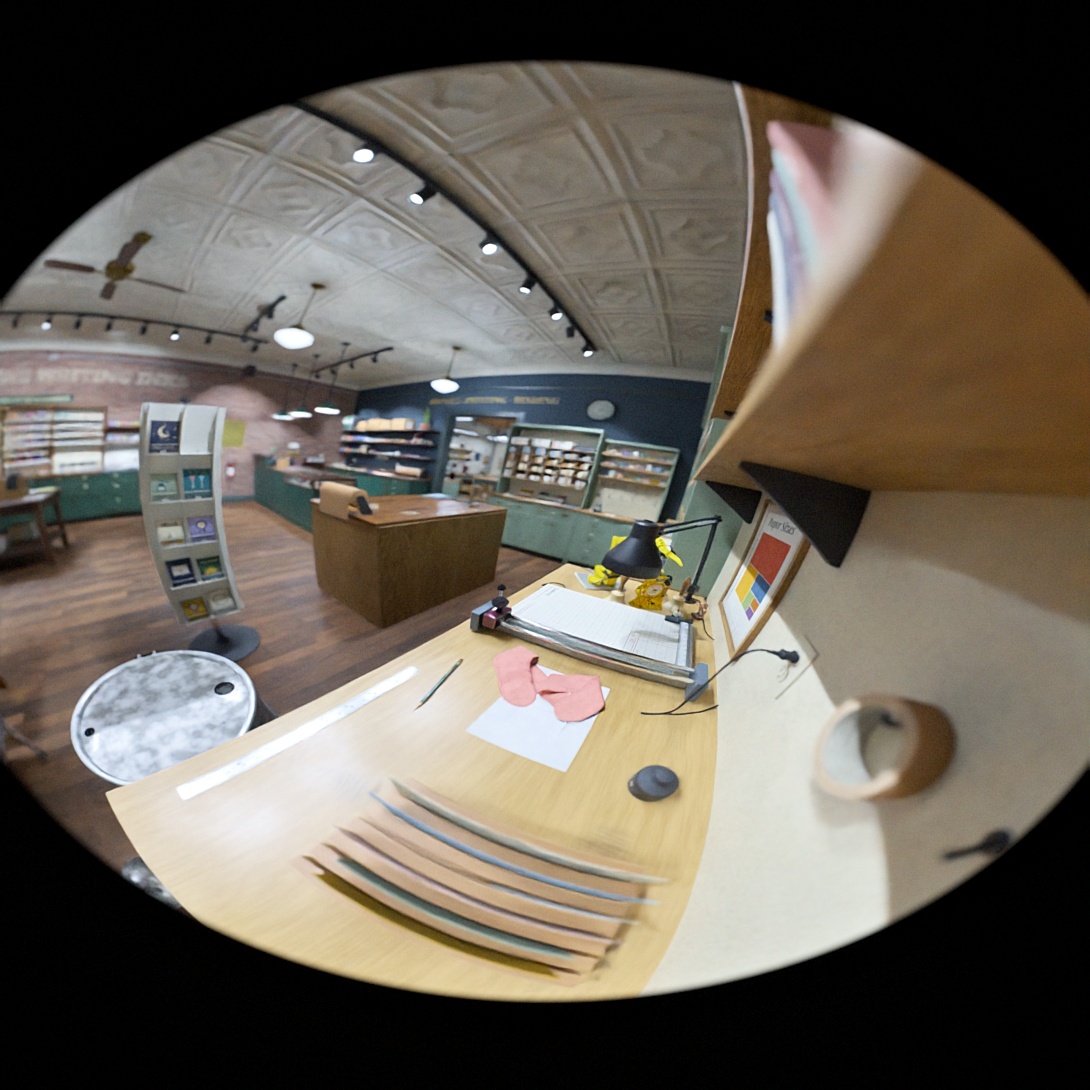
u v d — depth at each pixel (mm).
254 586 1704
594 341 2501
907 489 194
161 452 578
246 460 3855
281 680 980
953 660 89
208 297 990
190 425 653
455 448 8538
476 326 2371
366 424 4920
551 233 913
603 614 804
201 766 128
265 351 2672
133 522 1954
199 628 1064
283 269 973
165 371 1912
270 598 1628
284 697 887
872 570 238
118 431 1690
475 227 858
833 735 126
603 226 805
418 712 375
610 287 1466
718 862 103
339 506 1505
